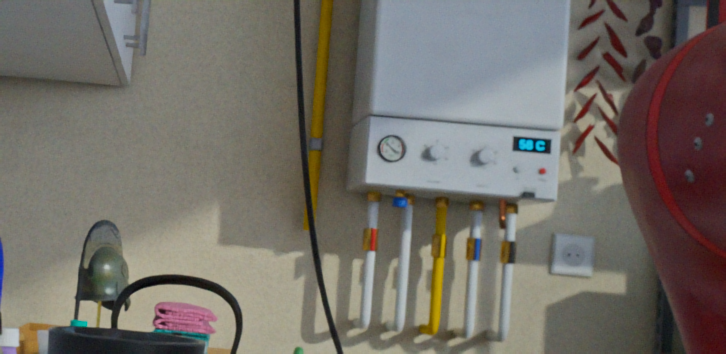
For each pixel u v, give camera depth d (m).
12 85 3.041
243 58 3.018
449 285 2.933
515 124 2.671
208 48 3.025
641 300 2.906
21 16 2.194
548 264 2.927
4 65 2.840
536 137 2.675
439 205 2.834
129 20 2.746
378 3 2.717
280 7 3.027
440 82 2.687
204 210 2.983
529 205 2.944
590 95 2.964
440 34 2.698
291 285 2.953
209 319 2.064
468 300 2.810
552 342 2.907
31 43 2.485
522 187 2.665
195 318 2.059
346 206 2.966
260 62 3.015
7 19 2.238
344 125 2.987
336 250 2.956
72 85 3.033
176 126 3.009
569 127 2.959
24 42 2.481
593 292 2.914
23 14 2.173
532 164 2.669
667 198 0.659
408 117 2.691
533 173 2.667
